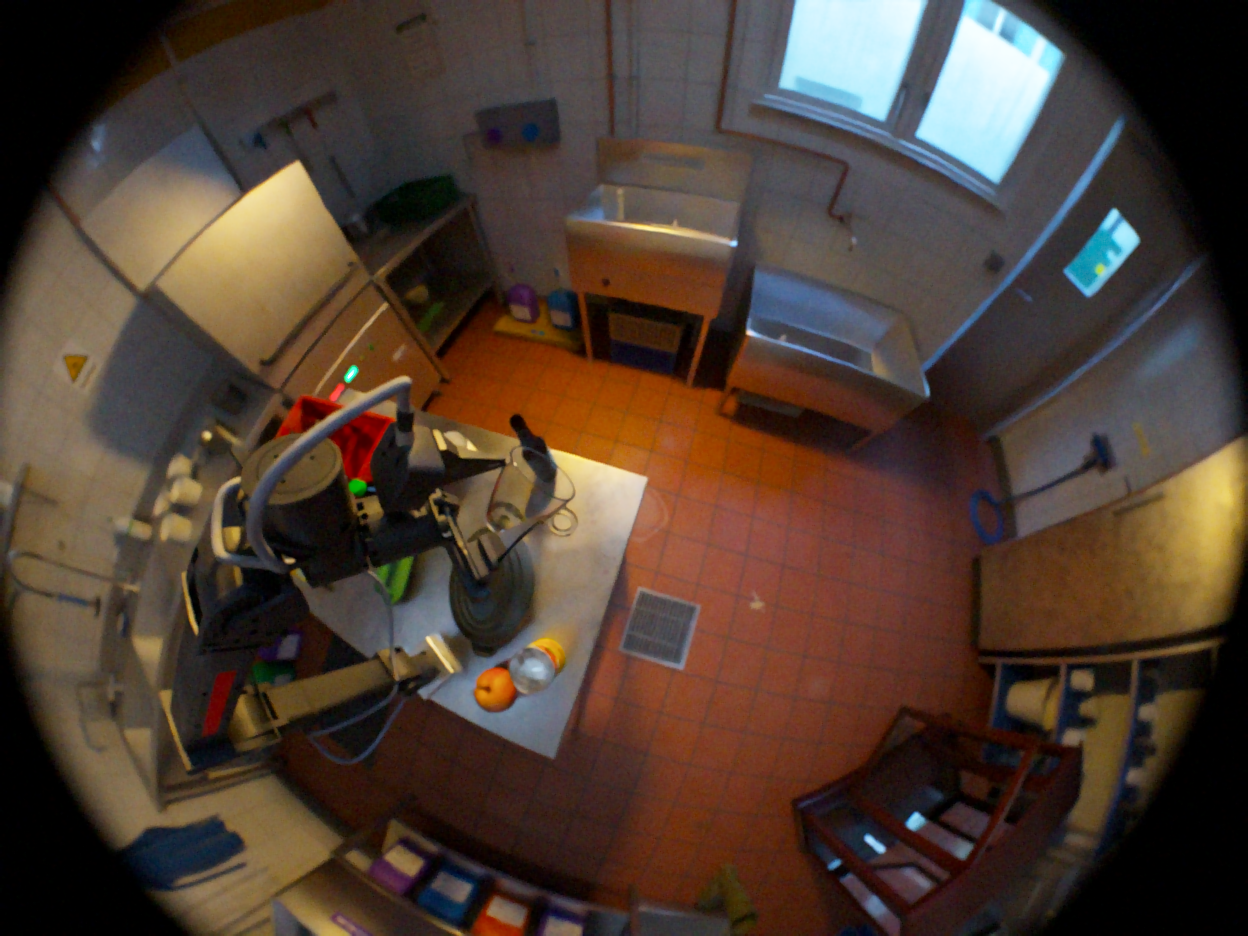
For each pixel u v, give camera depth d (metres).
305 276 0.804
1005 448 1.470
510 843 0.863
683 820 0.916
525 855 0.837
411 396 1.572
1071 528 0.657
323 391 1.051
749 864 0.776
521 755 1.062
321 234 0.789
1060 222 0.424
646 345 1.699
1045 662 0.614
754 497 1.529
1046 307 0.782
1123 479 0.514
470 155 1.234
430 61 0.744
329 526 0.150
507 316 2.087
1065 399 0.957
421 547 0.222
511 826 0.905
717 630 1.277
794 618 1.275
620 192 1.086
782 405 1.668
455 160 1.266
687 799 0.962
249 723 0.154
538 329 2.013
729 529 1.467
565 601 0.573
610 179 1.221
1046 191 0.387
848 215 0.975
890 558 1.352
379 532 0.195
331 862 0.381
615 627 1.300
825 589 1.319
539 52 0.735
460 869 0.666
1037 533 0.853
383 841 0.787
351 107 0.888
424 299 1.857
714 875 0.761
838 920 0.493
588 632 0.548
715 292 1.177
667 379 1.850
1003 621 0.906
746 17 0.476
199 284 0.453
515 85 0.880
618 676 1.212
